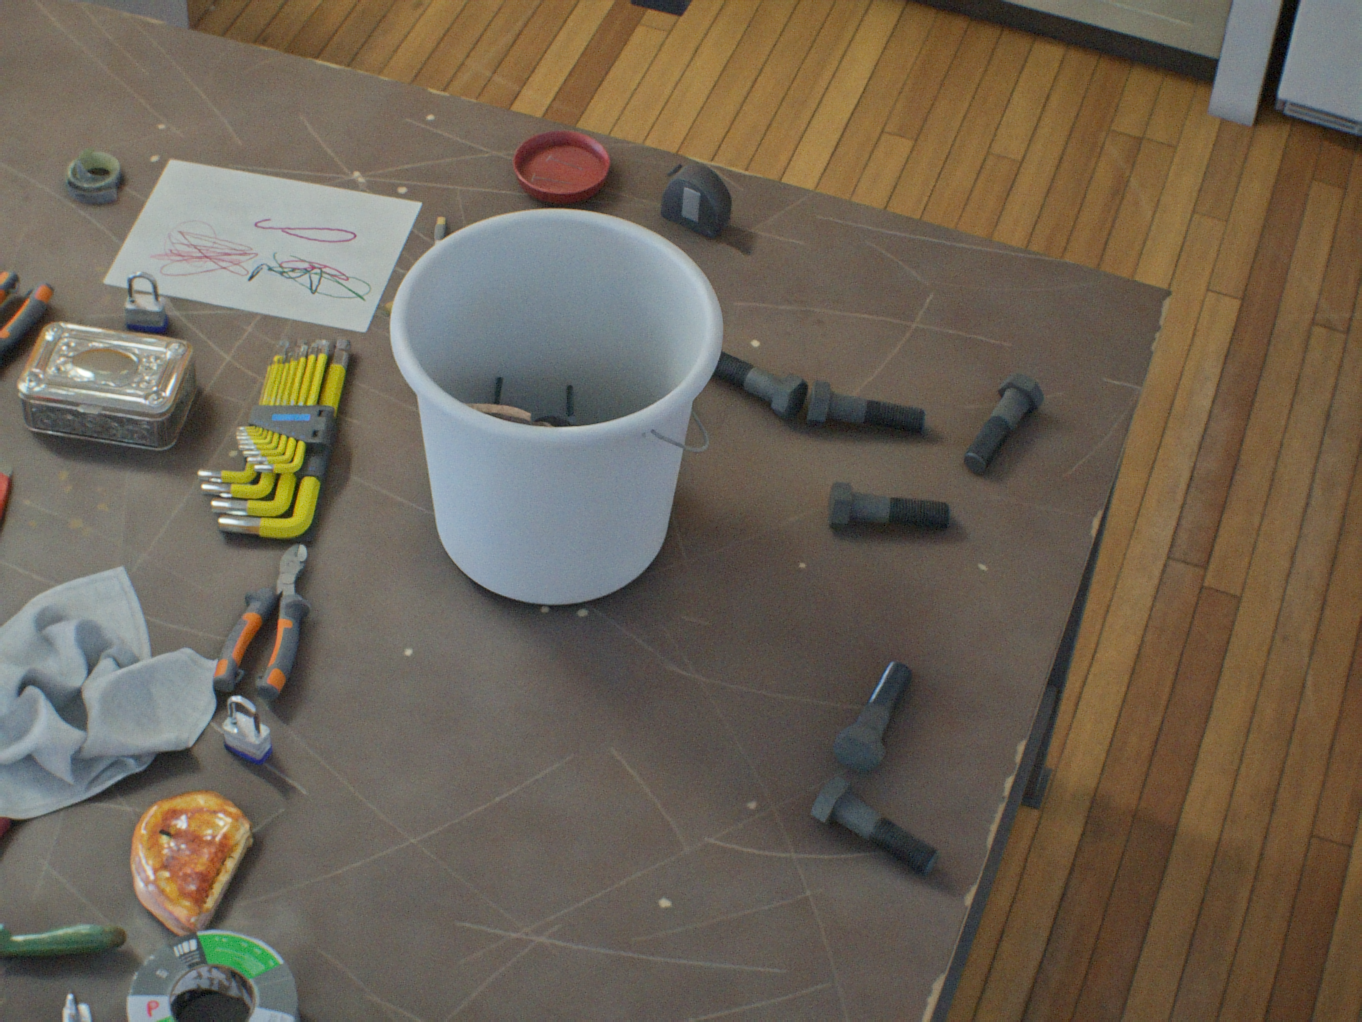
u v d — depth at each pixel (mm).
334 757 2406
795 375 2703
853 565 2591
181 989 2196
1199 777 3527
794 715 2465
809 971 2278
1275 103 4508
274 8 4542
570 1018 2235
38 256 2831
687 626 2530
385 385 2723
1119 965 3321
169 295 2798
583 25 4544
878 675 2501
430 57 4467
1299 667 3664
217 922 2279
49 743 2343
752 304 2830
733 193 2948
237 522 2560
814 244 2898
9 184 2908
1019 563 2603
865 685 2492
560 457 2349
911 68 4511
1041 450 2708
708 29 4553
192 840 2308
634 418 2322
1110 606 3723
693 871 2343
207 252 2843
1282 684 3642
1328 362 4079
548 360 2609
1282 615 3726
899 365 2779
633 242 2490
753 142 4355
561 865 2340
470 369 2573
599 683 2479
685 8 2007
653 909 2314
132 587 2527
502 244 2498
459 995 2244
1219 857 3440
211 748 2405
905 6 4630
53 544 2558
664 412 2334
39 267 2819
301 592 2534
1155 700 3613
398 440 2673
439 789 2388
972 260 2895
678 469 2510
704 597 2555
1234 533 3827
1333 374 4062
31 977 2229
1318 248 4258
